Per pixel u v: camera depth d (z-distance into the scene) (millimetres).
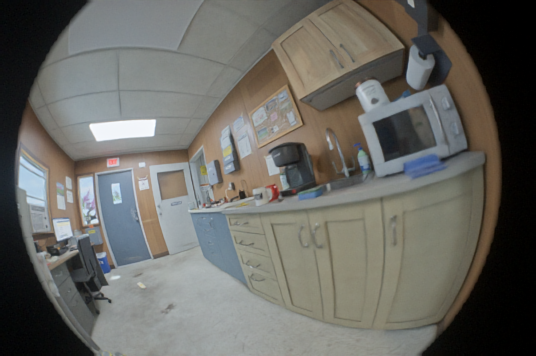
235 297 1083
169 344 407
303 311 635
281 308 834
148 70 982
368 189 381
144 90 1212
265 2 629
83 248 627
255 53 1267
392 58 366
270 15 782
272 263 789
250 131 1629
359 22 374
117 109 1225
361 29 391
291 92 1168
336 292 493
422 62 167
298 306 673
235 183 1980
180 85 1421
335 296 495
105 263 1379
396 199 326
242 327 679
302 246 574
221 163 2196
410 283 239
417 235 262
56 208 625
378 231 372
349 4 337
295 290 683
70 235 730
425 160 262
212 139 2335
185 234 2839
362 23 365
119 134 1704
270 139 1407
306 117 1112
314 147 1105
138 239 2239
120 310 585
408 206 293
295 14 773
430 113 237
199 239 2008
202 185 3522
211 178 2319
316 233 562
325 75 638
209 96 1842
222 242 1376
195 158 3176
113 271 1464
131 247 2074
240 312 859
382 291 323
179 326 642
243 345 496
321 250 548
